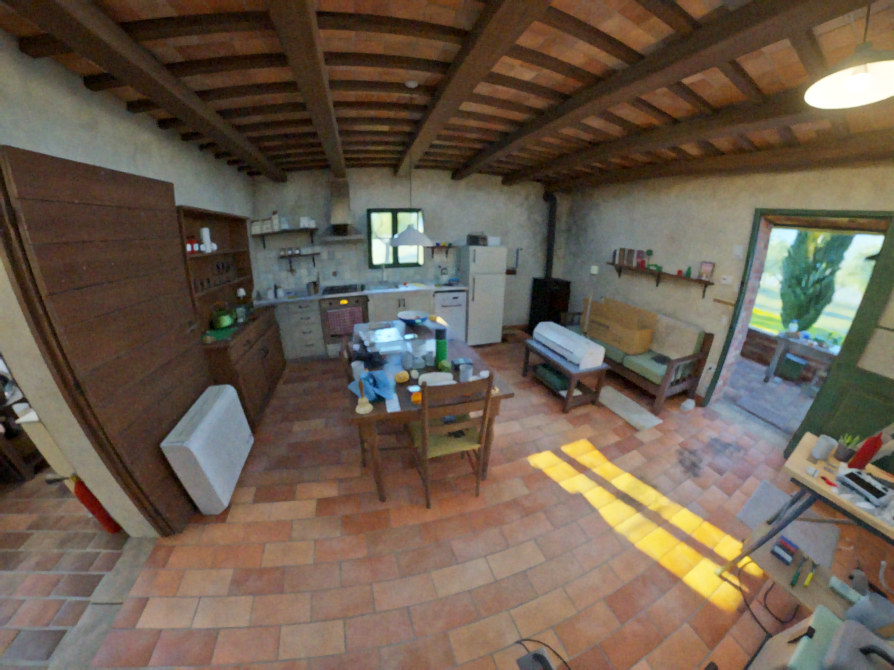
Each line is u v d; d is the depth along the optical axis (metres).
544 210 4.255
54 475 0.787
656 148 1.615
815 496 0.567
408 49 1.016
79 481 0.846
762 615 0.660
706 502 1.331
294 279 3.554
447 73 1.161
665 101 1.165
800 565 0.656
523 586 1.067
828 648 0.331
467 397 1.389
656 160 2.076
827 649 0.338
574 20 0.723
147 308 1.097
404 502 1.588
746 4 0.415
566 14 0.707
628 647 0.721
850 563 0.685
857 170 0.903
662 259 2.805
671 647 0.676
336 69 1.131
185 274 1.420
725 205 1.926
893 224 0.758
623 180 2.720
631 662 0.666
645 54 0.834
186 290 1.438
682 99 1.093
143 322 1.069
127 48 0.510
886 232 0.825
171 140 1.308
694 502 1.355
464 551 1.274
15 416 1.130
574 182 3.433
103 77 0.639
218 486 1.269
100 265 0.787
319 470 1.793
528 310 4.850
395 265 3.928
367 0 0.677
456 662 0.758
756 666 0.467
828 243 3.600
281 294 3.136
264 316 2.490
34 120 0.469
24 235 0.473
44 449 0.801
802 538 0.899
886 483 0.435
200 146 1.667
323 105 1.300
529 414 2.493
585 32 0.756
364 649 0.787
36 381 0.607
